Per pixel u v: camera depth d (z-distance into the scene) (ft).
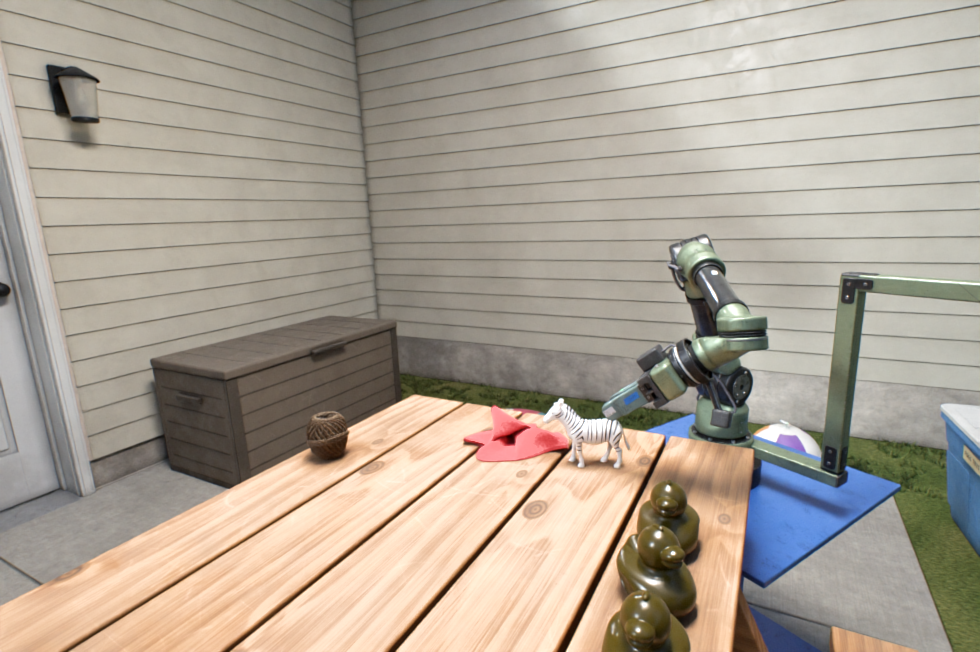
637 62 8.908
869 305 8.054
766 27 7.956
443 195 11.309
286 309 10.471
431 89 10.911
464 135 10.775
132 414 8.064
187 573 2.056
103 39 7.385
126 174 7.766
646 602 1.434
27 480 7.331
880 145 7.598
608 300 10.038
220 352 8.035
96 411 7.639
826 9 7.577
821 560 5.593
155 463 8.480
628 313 9.889
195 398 7.388
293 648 1.665
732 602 1.791
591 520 2.299
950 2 6.939
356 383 9.283
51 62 6.882
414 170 11.519
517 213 10.560
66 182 7.117
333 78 11.134
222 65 8.951
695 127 8.709
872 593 5.093
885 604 4.948
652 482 2.602
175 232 8.448
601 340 10.270
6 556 6.181
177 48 8.264
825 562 5.559
